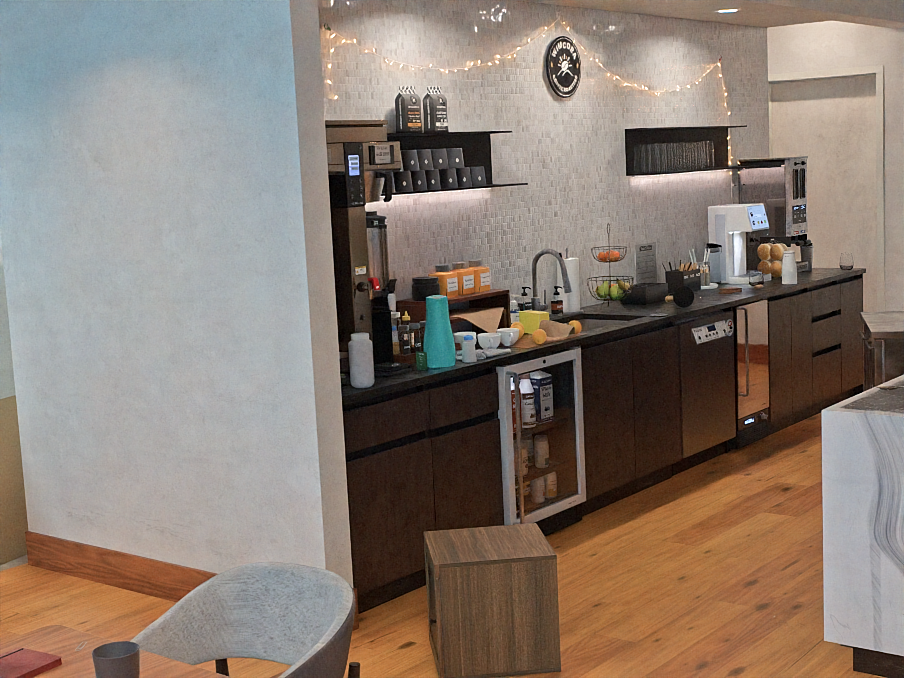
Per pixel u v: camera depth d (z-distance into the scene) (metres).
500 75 6.636
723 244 8.169
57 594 5.531
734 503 6.433
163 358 5.220
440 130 6.112
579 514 6.195
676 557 5.626
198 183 4.957
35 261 5.655
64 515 5.777
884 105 9.624
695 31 8.181
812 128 10.077
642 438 6.611
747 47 8.741
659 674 4.380
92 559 5.664
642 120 7.734
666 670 4.411
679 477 6.994
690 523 6.126
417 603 5.200
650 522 6.174
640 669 4.430
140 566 5.464
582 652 4.606
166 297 5.159
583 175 7.270
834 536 4.289
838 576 4.299
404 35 6.052
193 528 5.249
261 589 3.108
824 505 4.295
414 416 5.213
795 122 10.154
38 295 5.675
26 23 5.469
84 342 5.521
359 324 5.141
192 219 5.005
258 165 4.749
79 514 5.708
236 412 5.000
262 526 4.997
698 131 8.258
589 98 7.282
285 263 4.732
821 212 10.124
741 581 5.275
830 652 4.498
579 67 7.138
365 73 5.859
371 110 5.900
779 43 10.048
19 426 5.897
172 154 5.024
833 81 9.928
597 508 6.432
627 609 5.016
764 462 7.234
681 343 6.880
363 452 5.071
